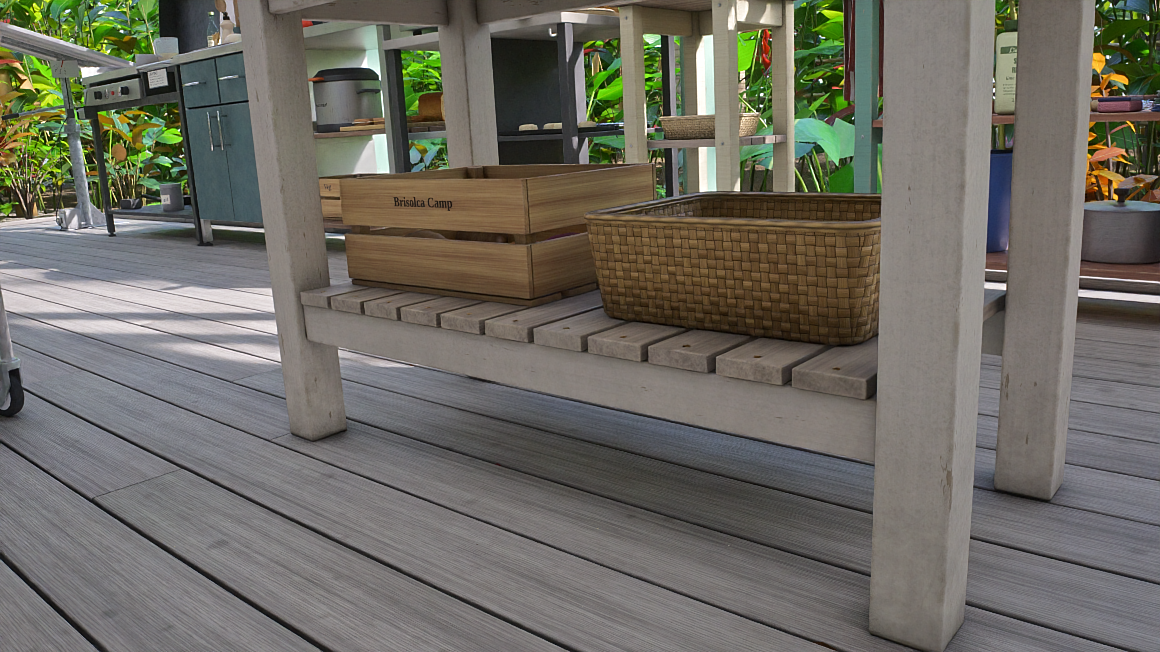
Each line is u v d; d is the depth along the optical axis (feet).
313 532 3.644
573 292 4.045
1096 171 10.400
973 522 3.414
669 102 9.669
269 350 6.819
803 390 2.746
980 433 4.332
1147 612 2.727
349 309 4.249
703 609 2.926
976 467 3.929
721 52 7.827
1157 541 3.162
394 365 6.198
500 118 9.523
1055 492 3.594
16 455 4.724
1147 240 6.150
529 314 3.695
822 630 2.762
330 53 12.597
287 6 4.136
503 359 3.631
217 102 12.675
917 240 2.376
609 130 9.160
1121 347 5.668
